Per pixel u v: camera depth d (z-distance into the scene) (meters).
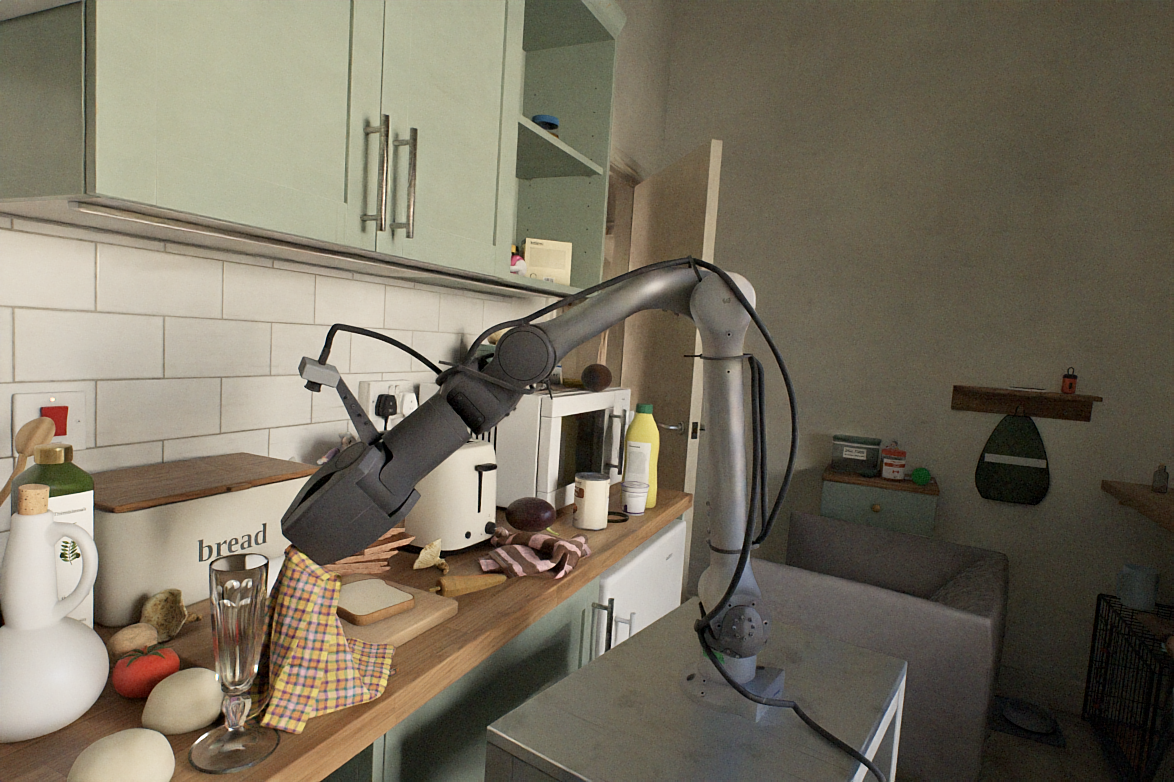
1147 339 2.396
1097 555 2.490
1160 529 2.408
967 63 2.586
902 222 2.708
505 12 1.293
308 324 1.311
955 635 1.552
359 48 0.959
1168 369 2.376
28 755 0.582
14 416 0.876
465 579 0.989
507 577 1.082
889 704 0.792
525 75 1.918
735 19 2.946
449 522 1.143
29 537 0.605
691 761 0.640
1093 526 2.491
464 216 1.238
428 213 1.144
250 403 1.208
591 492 1.370
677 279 0.739
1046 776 2.130
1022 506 2.583
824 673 0.834
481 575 1.019
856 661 0.873
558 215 1.896
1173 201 2.347
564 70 1.866
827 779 0.626
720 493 0.741
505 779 0.663
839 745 0.673
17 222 0.866
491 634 0.888
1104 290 2.442
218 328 1.137
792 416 0.691
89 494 0.706
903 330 2.727
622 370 2.962
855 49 2.749
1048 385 2.528
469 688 0.888
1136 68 2.371
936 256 2.663
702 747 0.664
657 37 2.902
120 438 1.008
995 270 2.581
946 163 2.633
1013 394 2.462
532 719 0.693
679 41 3.055
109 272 0.972
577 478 1.386
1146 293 2.391
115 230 0.965
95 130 0.661
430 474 1.141
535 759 0.639
